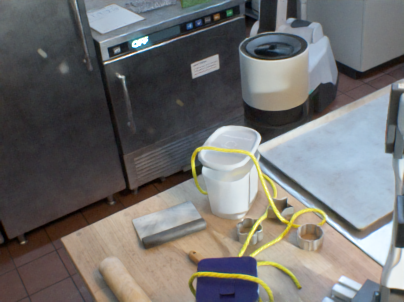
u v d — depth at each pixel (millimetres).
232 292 871
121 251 1205
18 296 2301
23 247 2557
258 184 1350
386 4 3312
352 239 1160
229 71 2643
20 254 2519
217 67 2593
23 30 2021
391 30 3446
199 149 1201
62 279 2364
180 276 1126
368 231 1174
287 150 1452
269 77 1805
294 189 1319
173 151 2691
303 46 1858
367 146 1429
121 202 2769
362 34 3335
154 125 2548
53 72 2163
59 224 2672
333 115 1555
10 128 2169
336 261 1113
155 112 2518
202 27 2448
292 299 1046
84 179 2472
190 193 1348
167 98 2519
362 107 1591
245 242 1150
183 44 2434
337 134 1489
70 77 2213
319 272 1094
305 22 3254
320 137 1486
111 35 2258
